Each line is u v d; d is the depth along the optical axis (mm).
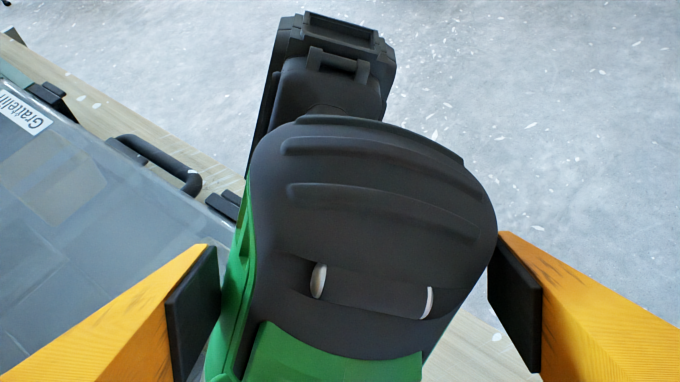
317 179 104
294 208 101
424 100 1856
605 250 1398
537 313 98
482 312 1337
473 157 1661
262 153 112
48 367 77
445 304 109
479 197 115
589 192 1519
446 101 1837
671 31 1898
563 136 1663
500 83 1856
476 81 1880
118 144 523
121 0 2607
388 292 100
